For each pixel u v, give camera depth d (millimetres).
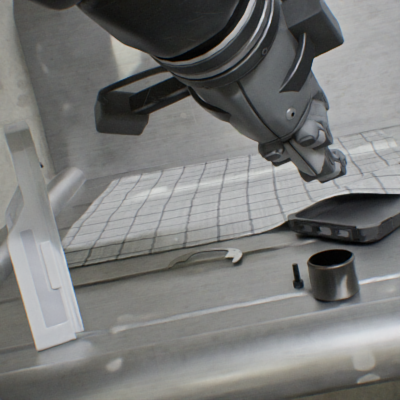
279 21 307
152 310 438
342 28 877
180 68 291
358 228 461
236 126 332
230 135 909
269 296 417
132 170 919
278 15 297
